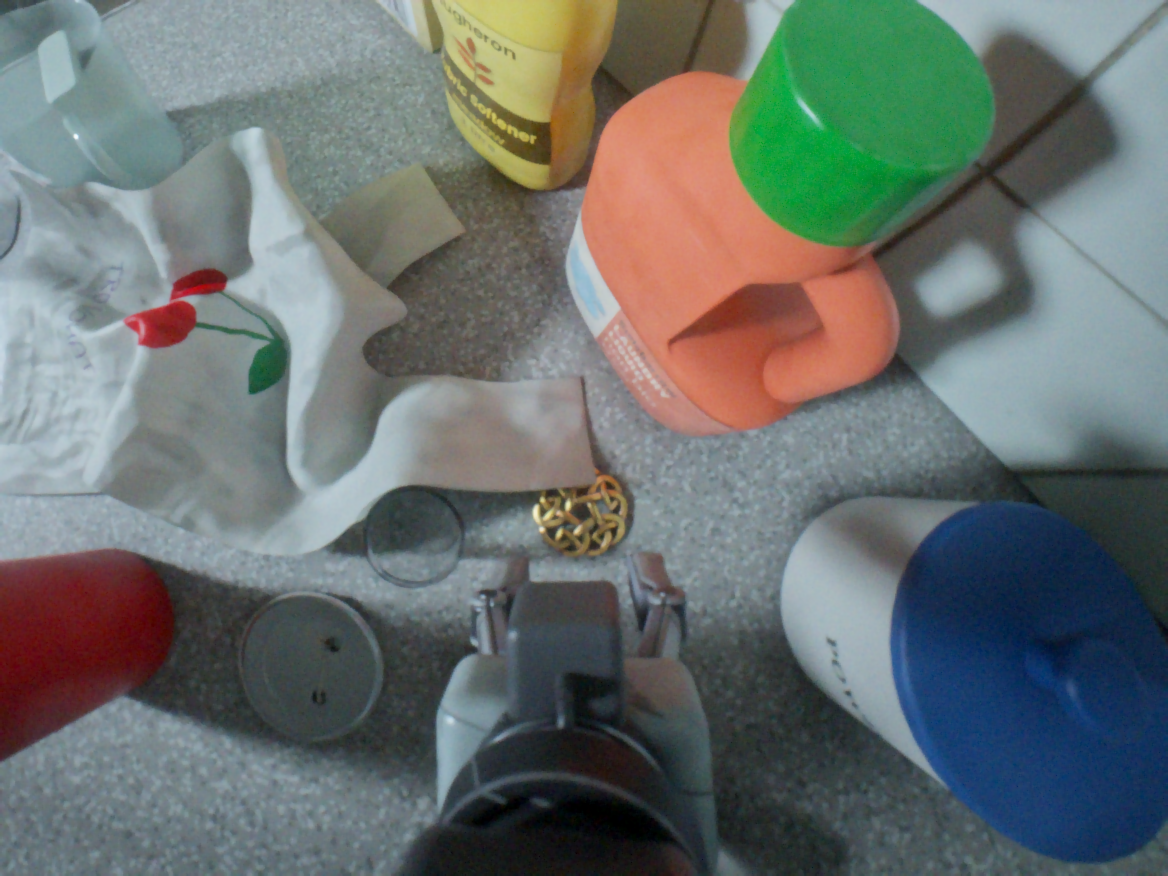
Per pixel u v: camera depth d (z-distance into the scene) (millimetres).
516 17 238
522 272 314
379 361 290
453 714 66
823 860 83
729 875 81
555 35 233
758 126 117
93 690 132
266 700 161
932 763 67
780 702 127
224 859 112
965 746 66
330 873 108
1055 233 129
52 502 240
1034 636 77
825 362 130
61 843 113
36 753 140
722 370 171
